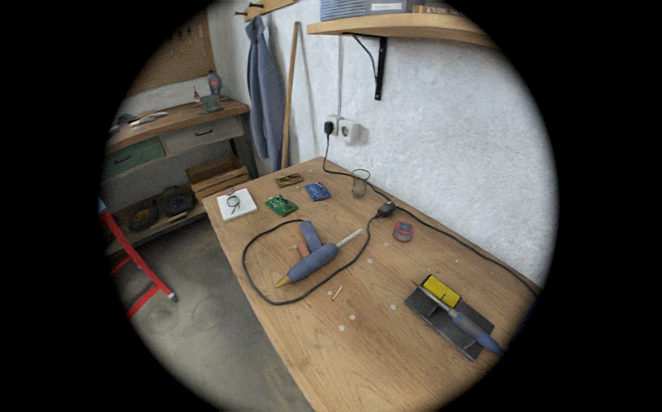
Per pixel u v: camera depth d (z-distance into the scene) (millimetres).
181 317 1057
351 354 334
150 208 1437
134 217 1360
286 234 560
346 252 511
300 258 497
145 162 1099
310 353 335
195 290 1200
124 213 1489
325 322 379
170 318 1045
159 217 1456
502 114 373
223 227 581
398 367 314
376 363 321
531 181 372
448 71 423
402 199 689
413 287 434
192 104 1474
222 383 818
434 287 404
